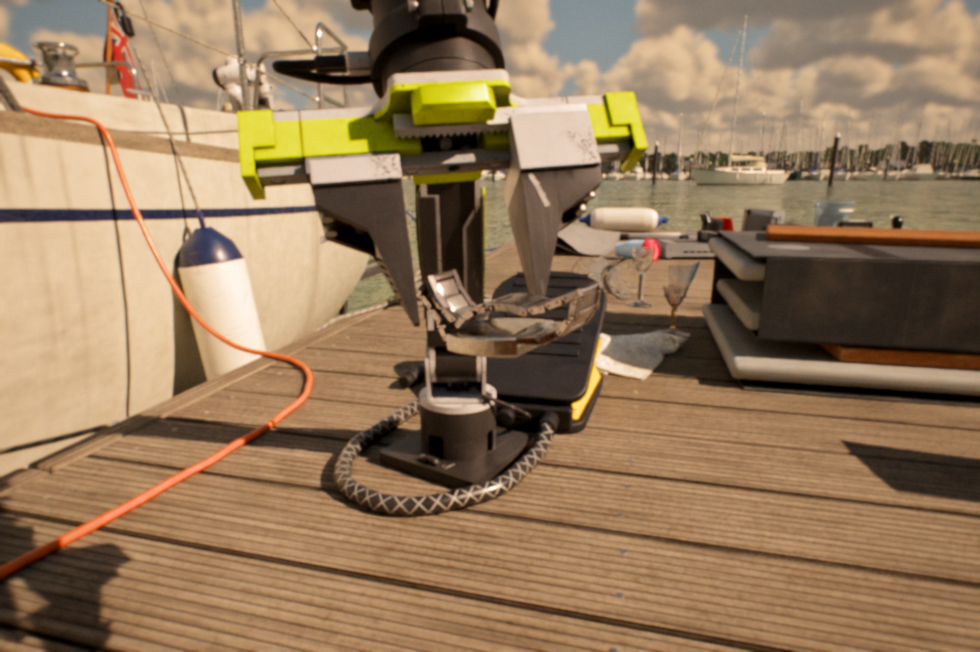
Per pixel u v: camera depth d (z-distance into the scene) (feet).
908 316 3.002
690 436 2.623
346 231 0.897
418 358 3.735
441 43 0.858
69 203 3.570
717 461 2.379
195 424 2.748
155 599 1.605
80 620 1.530
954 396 3.044
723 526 1.942
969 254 3.120
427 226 1.918
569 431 2.618
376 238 0.814
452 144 0.930
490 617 1.538
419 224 1.915
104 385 4.053
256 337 4.731
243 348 3.802
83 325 3.770
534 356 2.795
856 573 1.707
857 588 1.645
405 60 0.865
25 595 1.621
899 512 2.021
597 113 0.938
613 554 1.794
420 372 3.268
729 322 4.033
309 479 2.247
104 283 3.892
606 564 1.748
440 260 1.981
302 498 2.109
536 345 0.811
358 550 1.815
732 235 4.140
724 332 3.774
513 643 1.452
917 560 1.768
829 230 3.849
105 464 2.361
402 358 3.735
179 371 4.854
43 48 4.901
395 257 0.819
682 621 1.524
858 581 1.673
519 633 1.484
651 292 5.858
